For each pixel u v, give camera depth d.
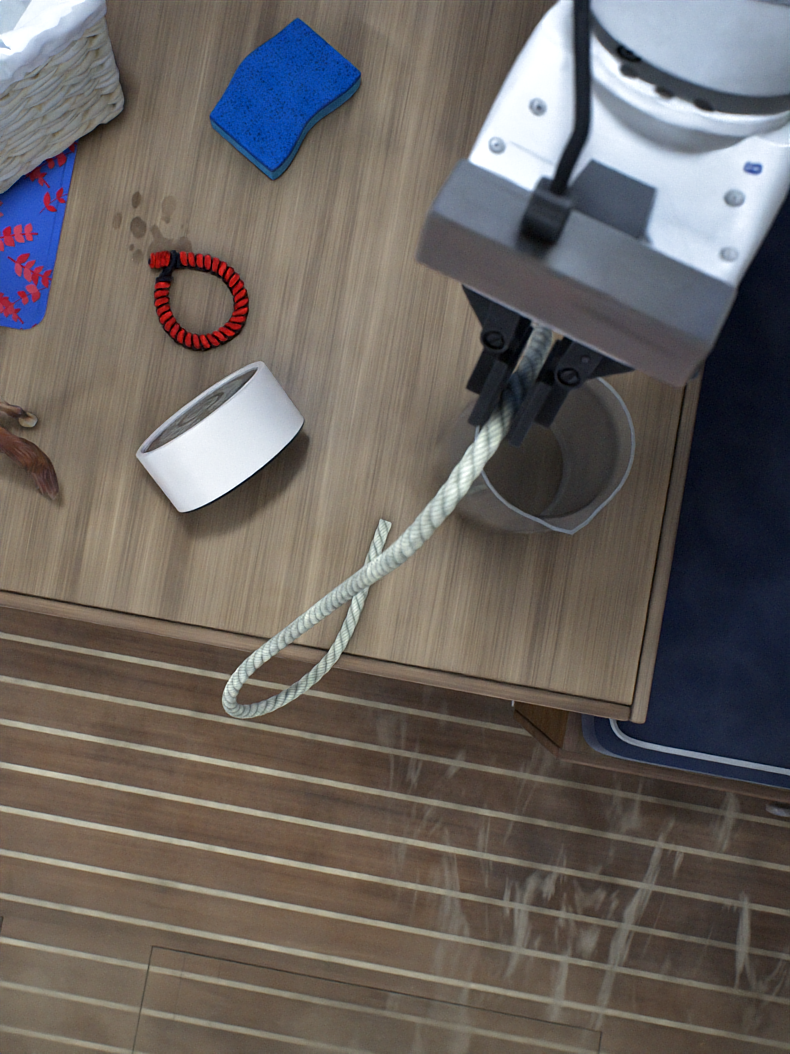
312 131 0.924
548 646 0.901
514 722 1.609
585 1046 1.587
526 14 0.925
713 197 0.378
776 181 0.371
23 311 0.920
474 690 0.900
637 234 0.362
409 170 0.921
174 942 1.604
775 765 1.136
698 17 0.334
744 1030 1.584
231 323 0.904
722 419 1.149
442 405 0.911
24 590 0.911
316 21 0.928
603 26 0.375
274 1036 1.596
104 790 1.616
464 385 0.912
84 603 0.910
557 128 0.386
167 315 0.905
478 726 1.610
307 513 0.909
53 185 0.924
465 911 1.599
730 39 0.335
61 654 1.626
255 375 0.817
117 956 1.605
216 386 0.893
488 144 0.402
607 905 1.595
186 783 1.614
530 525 0.906
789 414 1.151
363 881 1.603
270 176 0.913
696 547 1.143
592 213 0.364
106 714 1.620
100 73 0.833
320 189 0.921
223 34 0.929
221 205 0.922
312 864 1.606
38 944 1.607
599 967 1.592
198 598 0.908
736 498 1.146
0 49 0.716
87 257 0.922
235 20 0.929
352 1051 1.593
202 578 0.909
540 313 0.366
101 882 1.610
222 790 1.613
